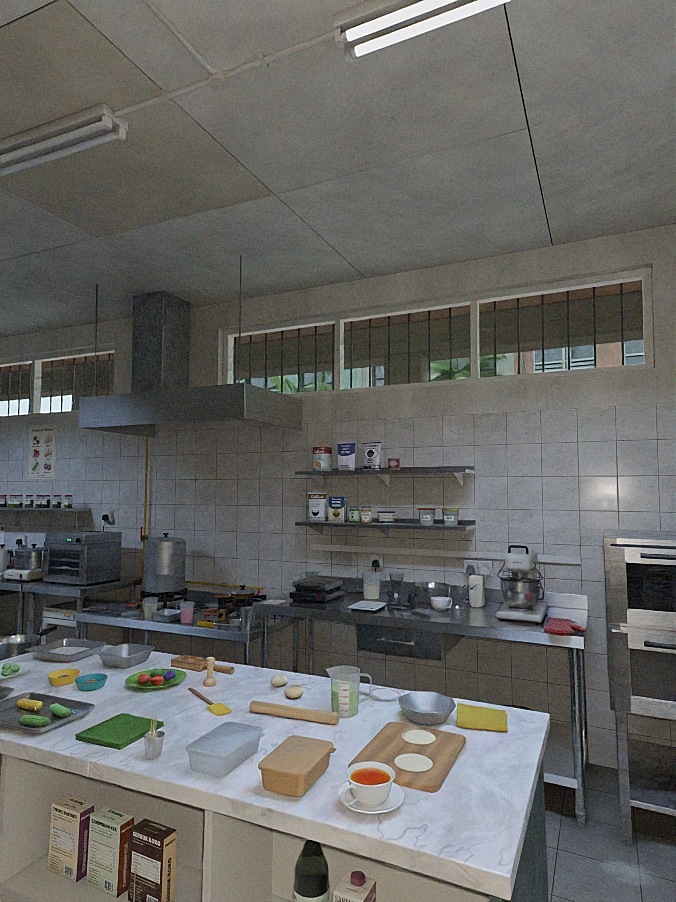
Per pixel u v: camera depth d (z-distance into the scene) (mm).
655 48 1986
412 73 2081
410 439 3791
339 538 3965
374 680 3794
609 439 3289
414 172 2699
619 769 2533
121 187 2852
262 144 2492
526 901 1285
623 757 2529
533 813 1449
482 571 3483
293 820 1178
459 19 1855
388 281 3930
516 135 2432
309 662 3917
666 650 2438
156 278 4033
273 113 2294
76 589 4148
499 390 3566
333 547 3958
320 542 4025
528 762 1412
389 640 2993
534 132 2414
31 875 1595
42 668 2156
